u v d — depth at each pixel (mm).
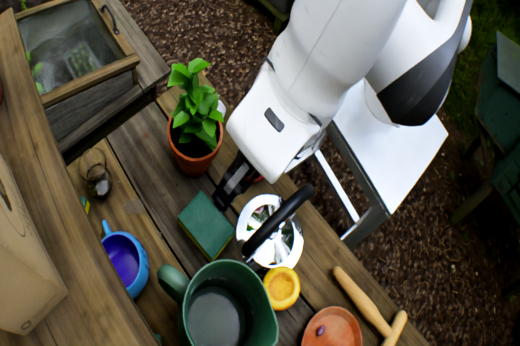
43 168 237
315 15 223
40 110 269
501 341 933
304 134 267
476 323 1083
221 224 562
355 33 206
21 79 285
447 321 1137
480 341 999
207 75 1965
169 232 572
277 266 528
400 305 1232
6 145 241
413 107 248
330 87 244
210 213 572
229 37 2182
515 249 1334
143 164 646
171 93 760
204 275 370
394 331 450
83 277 195
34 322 160
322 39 223
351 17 202
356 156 755
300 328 488
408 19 249
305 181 1624
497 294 1160
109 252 522
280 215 484
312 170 1668
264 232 477
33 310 152
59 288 170
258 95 276
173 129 597
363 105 855
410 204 1579
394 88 263
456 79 2334
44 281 151
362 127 809
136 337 178
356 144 774
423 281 1300
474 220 1494
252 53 2121
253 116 267
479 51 2737
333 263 564
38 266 148
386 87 271
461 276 1289
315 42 228
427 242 1439
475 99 2226
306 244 586
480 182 1695
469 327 1080
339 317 490
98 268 201
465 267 1321
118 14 1287
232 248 570
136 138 679
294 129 267
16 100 270
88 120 981
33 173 232
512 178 1020
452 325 1116
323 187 1613
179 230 578
